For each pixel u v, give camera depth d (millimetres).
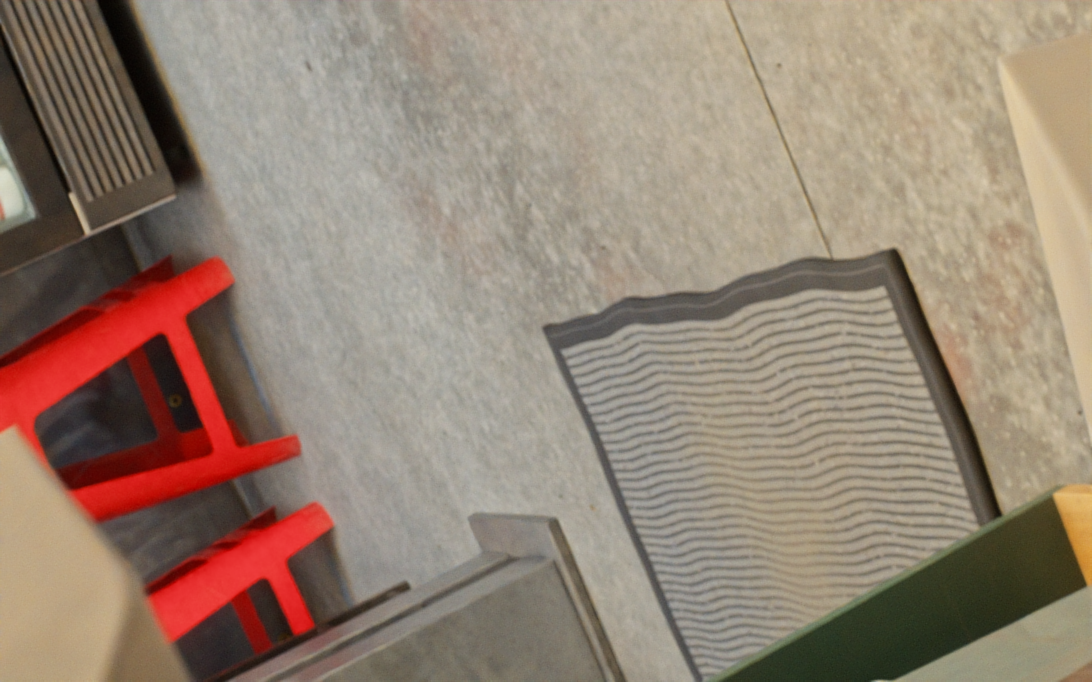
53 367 4090
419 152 3198
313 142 3533
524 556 3426
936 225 2201
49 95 3923
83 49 3945
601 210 2795
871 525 2527
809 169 2355
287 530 4234
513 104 2883
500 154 2975
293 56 3459
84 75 3943
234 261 4111
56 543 94
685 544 2958
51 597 89
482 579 3381
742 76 2392
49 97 3920
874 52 2171
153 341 4658
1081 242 90
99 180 3945
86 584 89
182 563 4419
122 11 4087
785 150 2383
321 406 4021
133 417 4627
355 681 3223
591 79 2680
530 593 3313
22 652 86
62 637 86
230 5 3602
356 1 3172
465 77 2971
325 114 3443
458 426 3496
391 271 3472
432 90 3076
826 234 2378
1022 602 2003
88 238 4608
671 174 2609
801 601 2745
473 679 3280
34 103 3919
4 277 4545
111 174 3953
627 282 2814
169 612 4174
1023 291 2122
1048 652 1755
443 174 3158
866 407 2435
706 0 2391
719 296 2601
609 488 3111
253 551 4220
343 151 3441
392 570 4056
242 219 3977
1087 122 97
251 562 4208
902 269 2274
